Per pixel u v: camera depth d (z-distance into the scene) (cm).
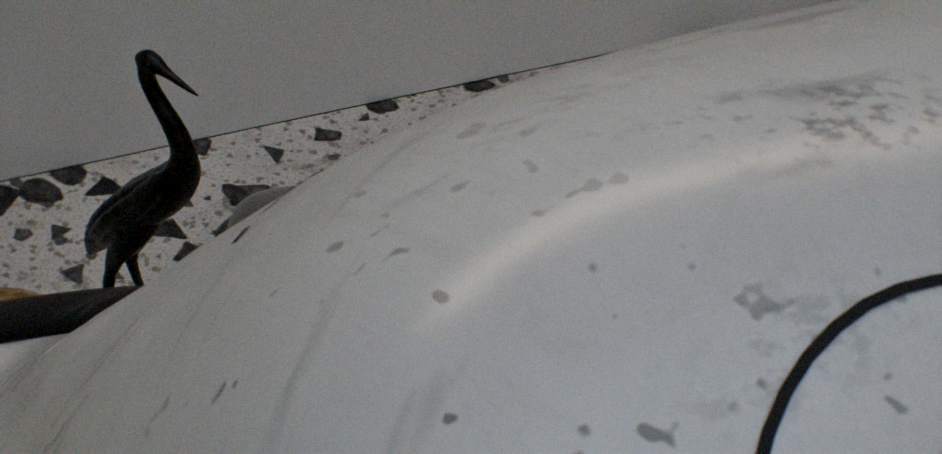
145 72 71.0
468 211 12.1
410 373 11.3
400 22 98.9
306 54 98.0
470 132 13.0
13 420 19.0
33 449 17.0
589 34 104.3
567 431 10.8
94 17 91.7
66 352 19.3
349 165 14.1
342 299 12.0
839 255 11.6
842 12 14.5
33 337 27.3
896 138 12.5
